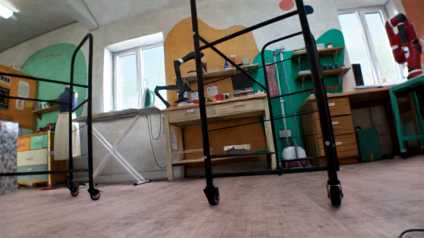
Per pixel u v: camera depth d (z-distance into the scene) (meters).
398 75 2.928
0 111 3.063
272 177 1.858
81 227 0.717
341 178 1.296
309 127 2.465
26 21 3.543
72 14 3.259
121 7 3.468
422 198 0.578
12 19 3.378
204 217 0.749
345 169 1.780
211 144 3.056
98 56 3.634
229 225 0.628
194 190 1.514
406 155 1.910
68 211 1.039
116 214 0.916
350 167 1.888
